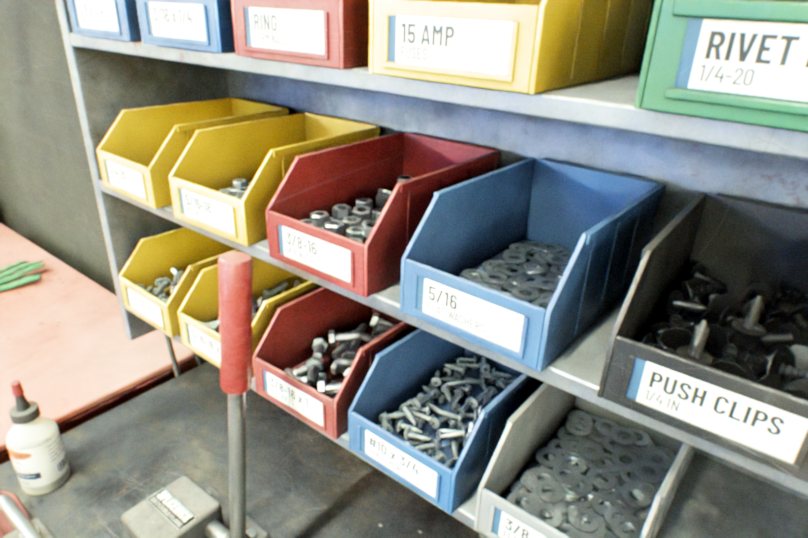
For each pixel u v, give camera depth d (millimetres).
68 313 969
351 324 628
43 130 1136
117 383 801
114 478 644
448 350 557
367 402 473
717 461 475
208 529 522
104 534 577
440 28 294
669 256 346
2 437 697
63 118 1059
